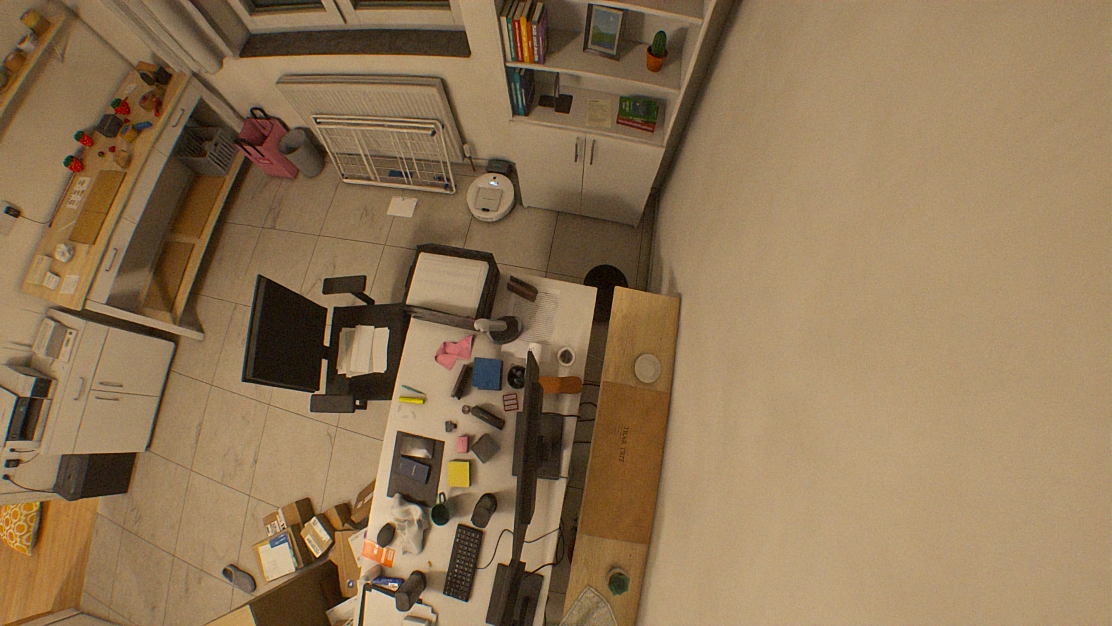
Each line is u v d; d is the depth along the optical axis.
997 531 0.224
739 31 1.074
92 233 1.426
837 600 0.383
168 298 2.055
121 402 1.774
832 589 0.397
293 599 1.450
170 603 1.795
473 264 1.414
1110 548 0.148
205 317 2.238
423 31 1.646
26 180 1.309
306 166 2.365
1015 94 0.241
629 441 1.359
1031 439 0.213
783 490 0.562
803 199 0.632
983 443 0.253
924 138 0.352
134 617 1.752
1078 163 0.192
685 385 1.239
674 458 1.210
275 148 2.221
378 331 1.769
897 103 0.396
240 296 2.277
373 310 1.794
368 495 1.883
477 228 2.396
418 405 1.439
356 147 2.193
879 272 0.419
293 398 2.131
